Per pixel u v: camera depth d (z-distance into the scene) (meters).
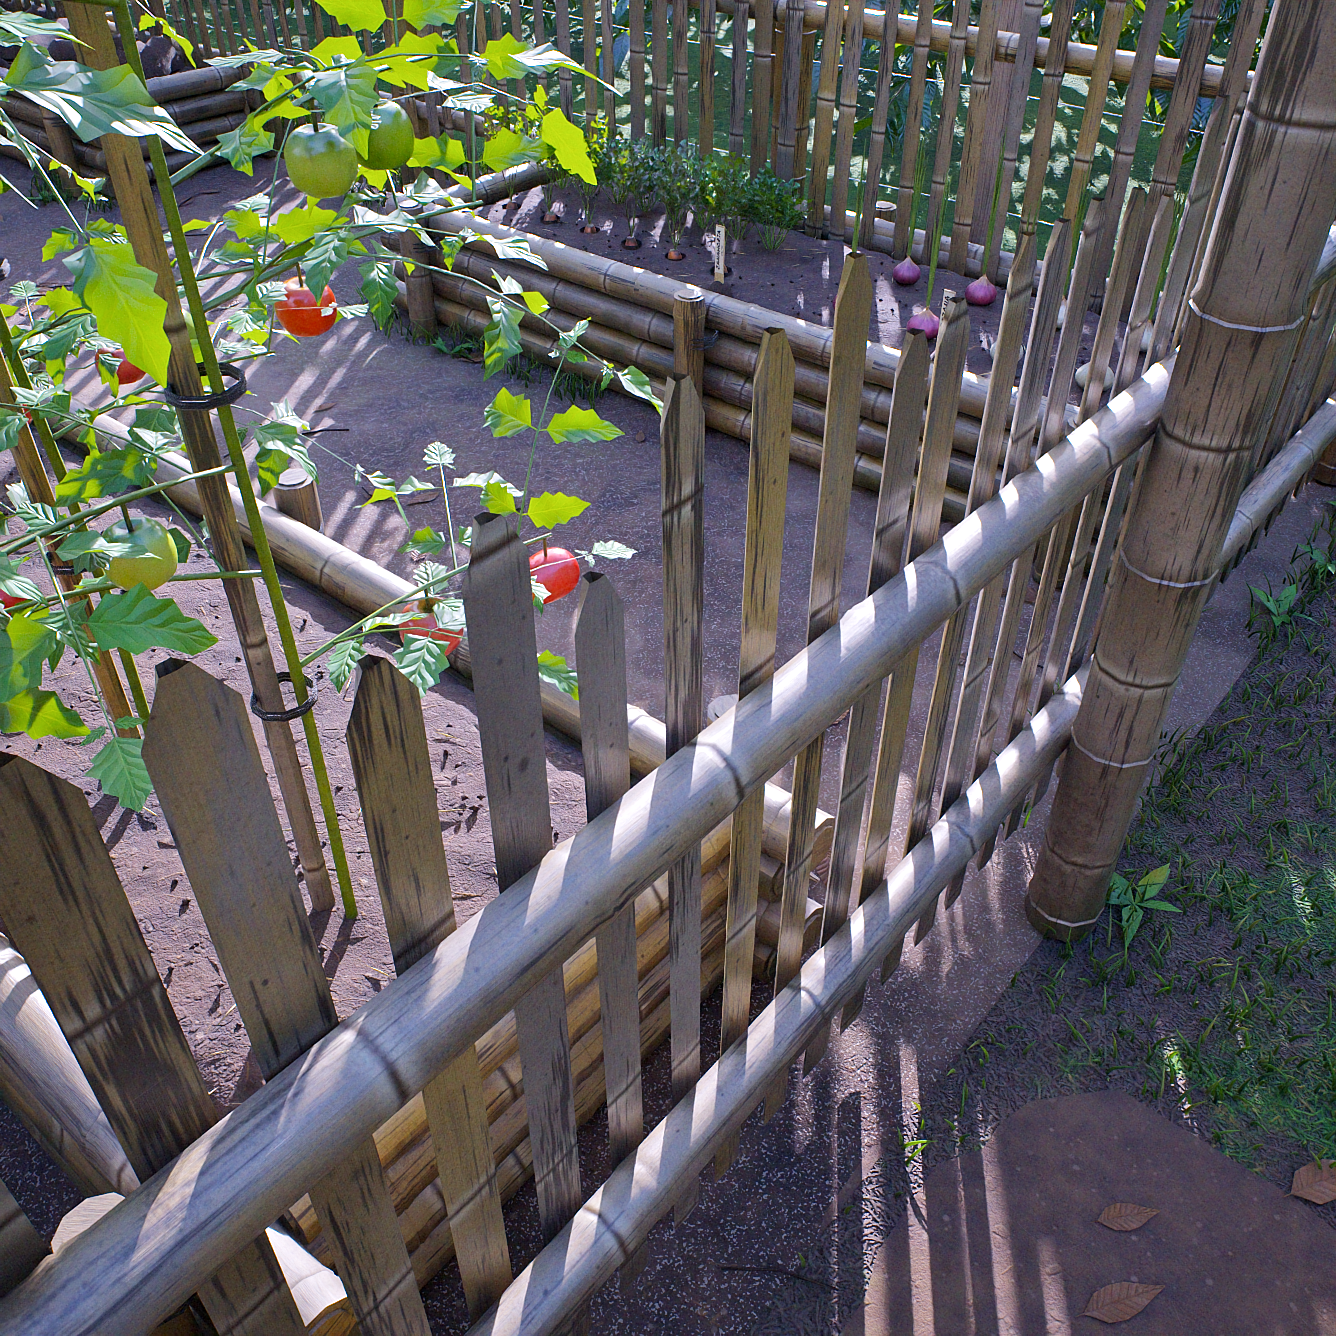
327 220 1.271
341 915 1.350
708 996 1.576
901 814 1.876
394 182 4.287
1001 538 1.073
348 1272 0.826
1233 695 2.106
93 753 1.562
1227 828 1.858
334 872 1.397
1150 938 1.692
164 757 0.528
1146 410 1.268
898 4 2.691
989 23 2.579
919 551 1.090
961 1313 1.296
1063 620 1.551
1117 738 1.453
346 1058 0.651
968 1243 1.355
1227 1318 1.293
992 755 1.982
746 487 2.652
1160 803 1.883
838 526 0.944
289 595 1.839
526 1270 1.013
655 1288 1.318
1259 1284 1.321
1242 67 2.319
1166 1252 1.348
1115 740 1.456
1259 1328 1.285
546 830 0.794
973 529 1.070
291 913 0.633
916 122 2.791
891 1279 1.325
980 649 1.337
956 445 2.416
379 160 0.994
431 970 0.697
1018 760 1.495
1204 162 1.262
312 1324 0.985
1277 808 1.892
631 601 2.313
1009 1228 1.368
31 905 0.505
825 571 0.958
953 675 1.303
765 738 0.863
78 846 0.511
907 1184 1.410
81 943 0.533
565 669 1.067
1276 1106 1.491
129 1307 0.562
